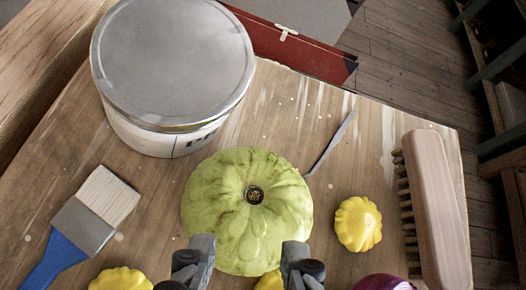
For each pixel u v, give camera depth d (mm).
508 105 1338
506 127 1284
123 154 244
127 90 190
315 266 98
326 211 248
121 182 220
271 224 167
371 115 338
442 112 1493
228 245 156
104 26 219
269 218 170
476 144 1379
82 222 187
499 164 1142
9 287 144
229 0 1002
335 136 300
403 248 230
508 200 1003
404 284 170
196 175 199
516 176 1032
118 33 219
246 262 153
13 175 201
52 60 291
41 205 193
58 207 196
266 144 286
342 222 226
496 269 893
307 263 101
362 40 1744
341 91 354
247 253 153
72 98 266
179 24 240
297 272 96
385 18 1956
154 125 180
